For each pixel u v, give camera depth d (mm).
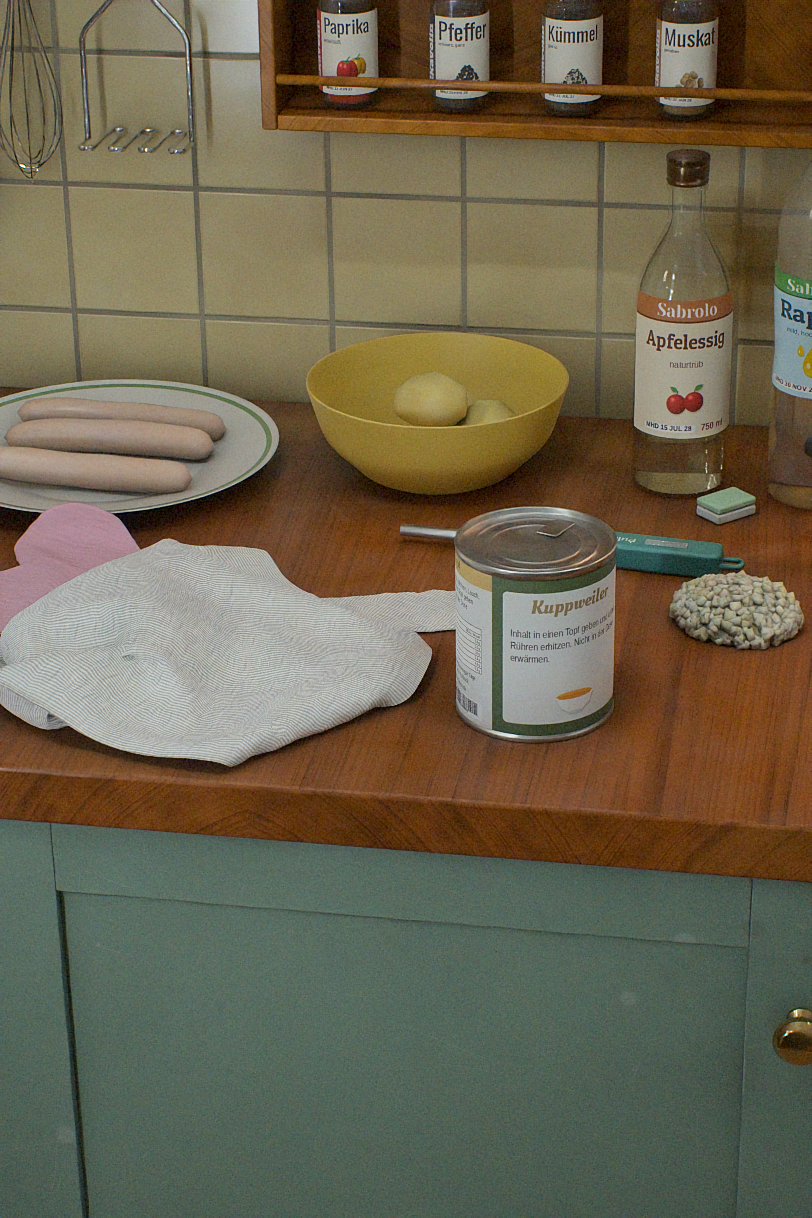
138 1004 1823
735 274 2138
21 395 2212
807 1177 1780
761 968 1716
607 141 2026
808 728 1730
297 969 1788
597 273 2157
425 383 2076
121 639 1781
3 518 2043
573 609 1683
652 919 1715
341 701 1733
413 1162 1840
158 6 2093
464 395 2080
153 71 2149
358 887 1743
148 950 1802
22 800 1710
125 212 2204
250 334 2232
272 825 1686
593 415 2210
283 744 1709
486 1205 1845
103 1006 1829
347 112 2065
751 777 1675
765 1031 1736
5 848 1777
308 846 1736
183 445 2109
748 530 2004
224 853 1749
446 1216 1855
